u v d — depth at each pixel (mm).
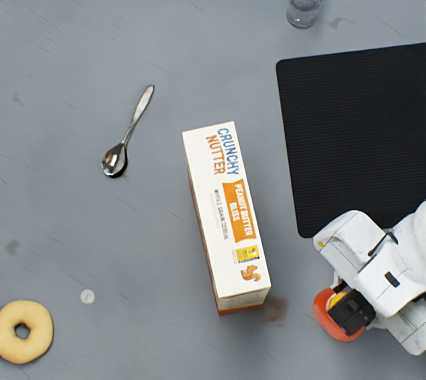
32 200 1689
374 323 1521
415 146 1699
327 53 1728
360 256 1442
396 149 1698
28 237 1679
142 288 1666
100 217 1684
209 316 1659
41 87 1719
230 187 1382
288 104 1711
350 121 1706
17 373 1645
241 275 1364
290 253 1675
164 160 1699
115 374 1644
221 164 1387
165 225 1682
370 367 1645
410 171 1692
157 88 1718
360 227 1461
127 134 1693
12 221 1684
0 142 1704
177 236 1679
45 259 1674
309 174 1692
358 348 1650
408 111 1708
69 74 1723
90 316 1659
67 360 1648
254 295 1442
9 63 1726
